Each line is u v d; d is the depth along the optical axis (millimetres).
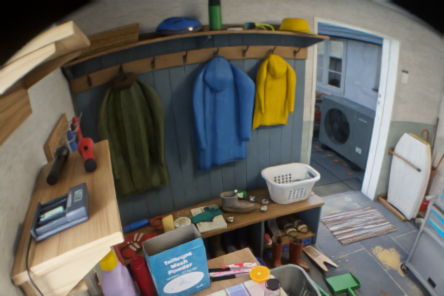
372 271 2403
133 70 1290
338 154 3877
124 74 1251
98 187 502
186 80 1496
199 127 1646
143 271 1008
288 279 2153
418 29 1463
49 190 526
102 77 1236
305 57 1583
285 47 1484
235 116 1765
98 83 1254
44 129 675
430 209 1852
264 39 1413
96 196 480
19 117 412
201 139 1714
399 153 2509
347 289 2247
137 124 1499
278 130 2036
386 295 2236
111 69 1221
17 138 445
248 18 1262
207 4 1102
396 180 2747
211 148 1882
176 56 1324
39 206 436
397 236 2703
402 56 1728
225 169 2133
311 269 2427
